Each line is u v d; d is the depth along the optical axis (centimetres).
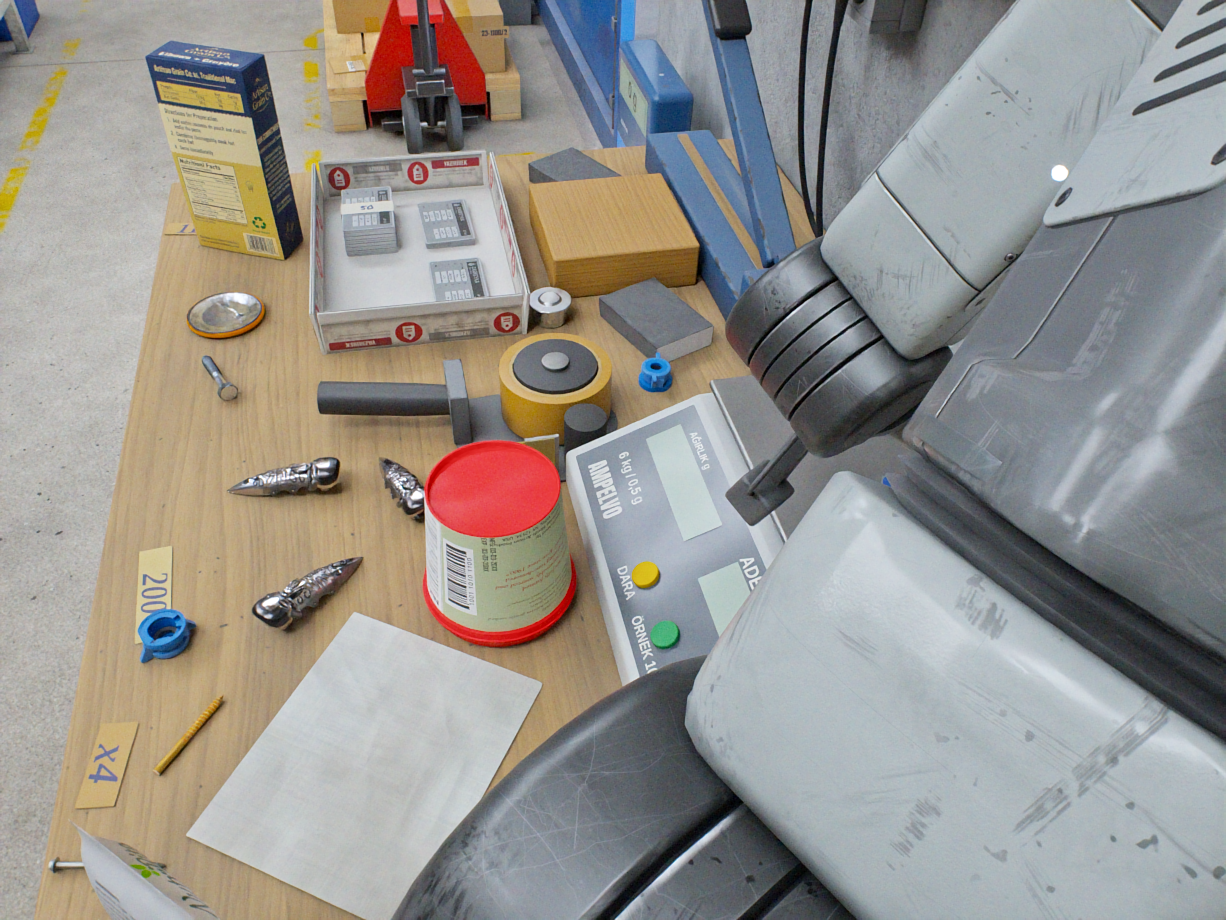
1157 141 16.4
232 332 96.5
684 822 16.8
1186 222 14.3
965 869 13.9
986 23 81.0
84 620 174.6
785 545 16.9
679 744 17.9
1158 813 12.6
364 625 72.4
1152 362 13.5
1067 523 13.4
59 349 229.7
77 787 62.8
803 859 16.0
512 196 119.0
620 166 125.3
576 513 79.7
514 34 377.3
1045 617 14.0
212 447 85.8
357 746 65.3
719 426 77.1
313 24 378.3
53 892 58.1
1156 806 12.7
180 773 63.7
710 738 17.1
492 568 66.0
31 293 245.4
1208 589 12.8
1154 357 13.5
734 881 16.0
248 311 99.4
